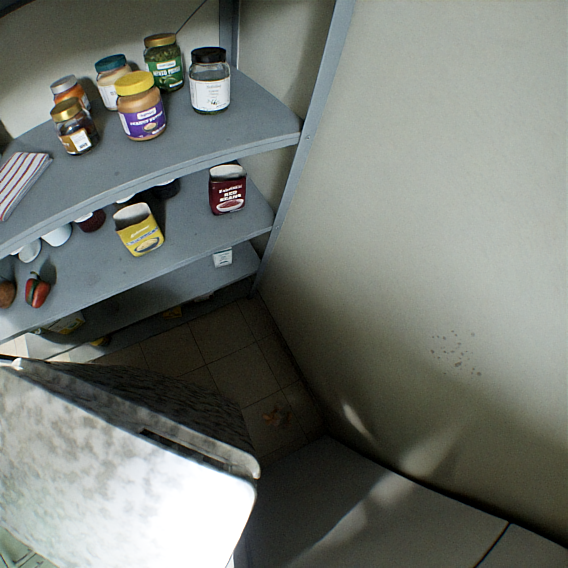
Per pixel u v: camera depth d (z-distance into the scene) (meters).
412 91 0.219
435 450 0.362
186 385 1.090
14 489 0.274
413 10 0.131
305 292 0.838
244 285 1.402
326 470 0.764
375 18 0.186
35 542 0.203
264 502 0.708
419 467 0.425
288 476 0.854
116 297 0.981
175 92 0.464
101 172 0.354
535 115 0.080
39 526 0.236
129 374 0.879
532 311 0.149
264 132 0.396
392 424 0.543
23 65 0.302
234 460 0.438
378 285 0.466
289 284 0.950
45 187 0.345
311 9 0.261
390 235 0.386
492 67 0.097
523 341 0.164
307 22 0.290
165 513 0.311
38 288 0.552
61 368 0.558
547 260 0.120
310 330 0.923
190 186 0.773
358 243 0.482
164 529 0.291
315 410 1.218
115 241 0.685
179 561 0.248
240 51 0.518
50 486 0.304
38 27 0.245
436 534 0.173
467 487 0.228
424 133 0.239
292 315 1.055
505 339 0.197
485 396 0.232
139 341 1.264
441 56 0.148
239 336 1.406
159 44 0.351
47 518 0.256
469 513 0.161
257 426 1.185
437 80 0.175
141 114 0.330
